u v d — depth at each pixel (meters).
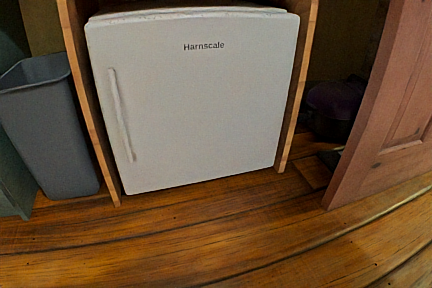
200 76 0.531
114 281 0.502
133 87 0.497
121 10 0.514
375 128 0.511
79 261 0.533
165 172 0.662
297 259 0.561
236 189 0.762
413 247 0.554
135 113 0.534
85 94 0.474
